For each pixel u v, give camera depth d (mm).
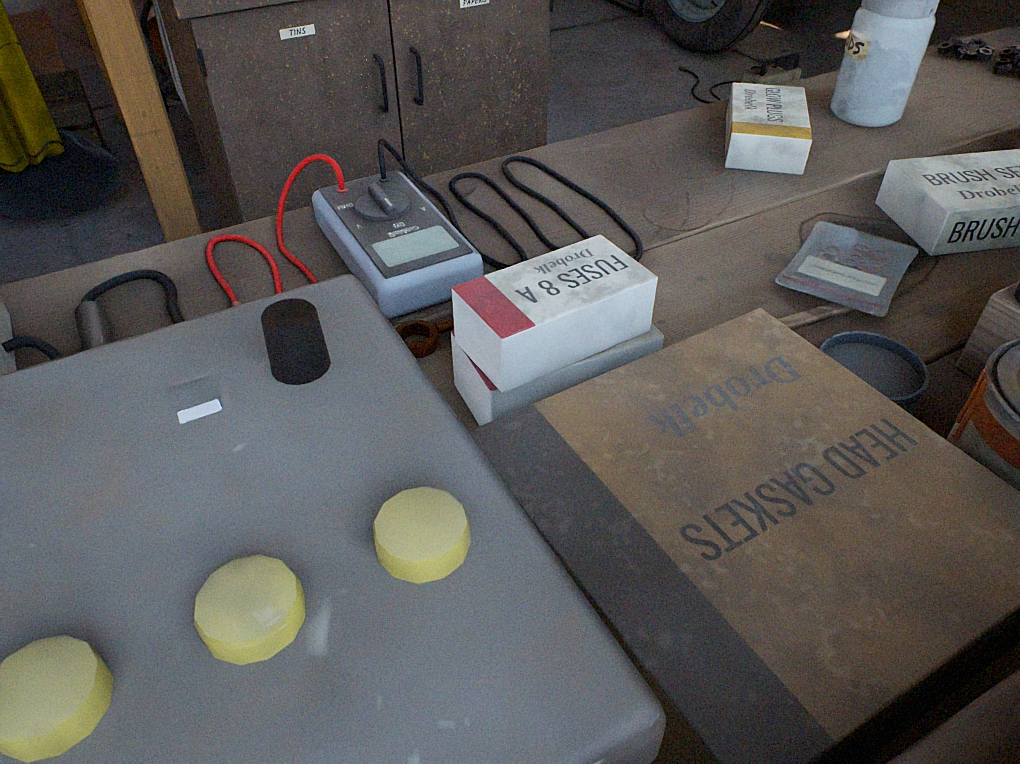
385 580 170
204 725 146
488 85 1807
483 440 359
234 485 190
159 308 562
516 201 674
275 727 146
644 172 711
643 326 458
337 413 209
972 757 232
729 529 320
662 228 638
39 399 214
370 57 1633
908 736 330
